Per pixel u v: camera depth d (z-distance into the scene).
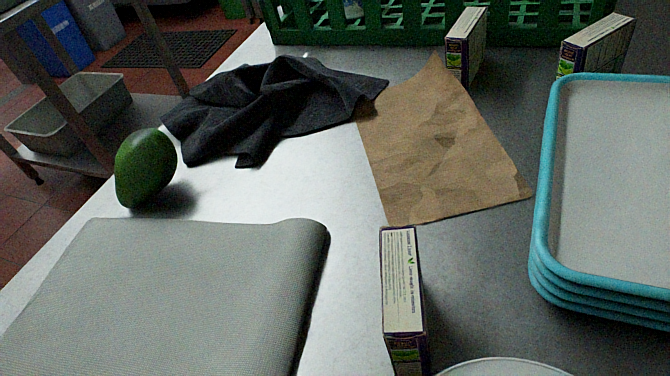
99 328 0.381
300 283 0.361
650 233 0.299
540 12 0.529
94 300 0.405
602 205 0.324
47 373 0.358
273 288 0.358
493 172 0.422
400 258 0.290
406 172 0.447
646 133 0.366
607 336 0.295
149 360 0.348
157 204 0.494
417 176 0.440
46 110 2.025
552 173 0.341
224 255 0.409
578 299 0.287
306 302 0.355
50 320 0.396
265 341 0.327
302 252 0.378
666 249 0.288
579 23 0.559
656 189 0.324
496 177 0.417
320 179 0.468
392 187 0.435
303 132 0.528
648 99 0.394
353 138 0.506
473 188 0.413
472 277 0.348
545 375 0.243
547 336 0.304
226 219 0.454
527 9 0.627
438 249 0.374
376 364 0.315
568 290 0.284
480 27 0.510
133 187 0.461
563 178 0.348
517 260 0.351
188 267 0.409
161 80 2.657
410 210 0.409
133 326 0.375
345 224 0.416
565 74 0.448
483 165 0.432
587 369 0.283
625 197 0.325
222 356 0.333
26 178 2.182
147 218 0.469
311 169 0.482
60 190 2.043
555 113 0.385
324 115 0.544
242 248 0.410
